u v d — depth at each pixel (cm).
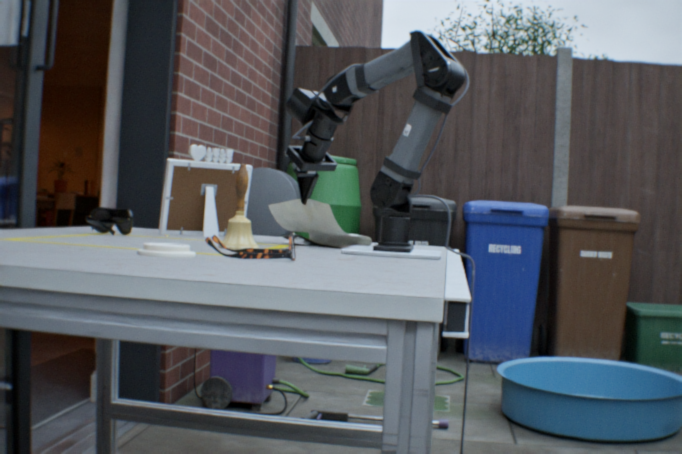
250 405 323.5
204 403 312.1
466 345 443.1
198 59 325.3
